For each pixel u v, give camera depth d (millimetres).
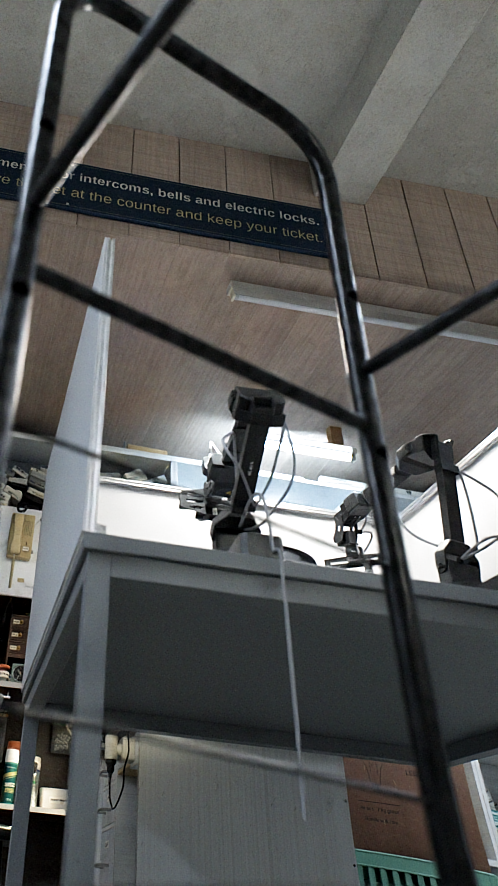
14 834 2044
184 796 2307
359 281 2911
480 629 1383
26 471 3898
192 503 1867
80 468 1538
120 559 1339
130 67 637
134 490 2753
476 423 3615
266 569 1364
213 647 1721
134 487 2754
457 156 3175
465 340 3143
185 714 2237
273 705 2082
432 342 3169
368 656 1687
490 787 3422
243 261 2867
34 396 3706
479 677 1744
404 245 3036
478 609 1400
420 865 2480
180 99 3049
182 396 3614
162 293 3040
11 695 3172
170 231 2847
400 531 823
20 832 2049
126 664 1878
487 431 3662
